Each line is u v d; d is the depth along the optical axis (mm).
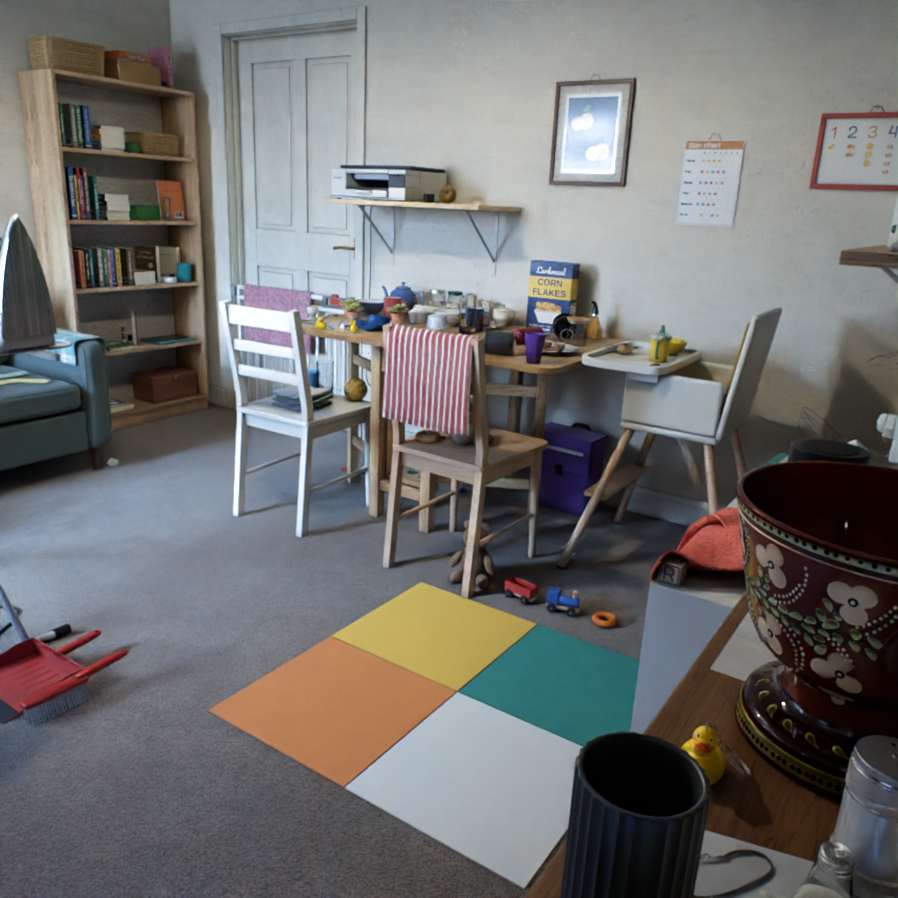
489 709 2024
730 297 3000
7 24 3670
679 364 2657
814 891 487
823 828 594
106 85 3952
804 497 744
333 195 3543
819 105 2693
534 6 3173
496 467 2552
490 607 2540
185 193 4413
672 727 703
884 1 2527
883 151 2613
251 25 4003
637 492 3386
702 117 2912
